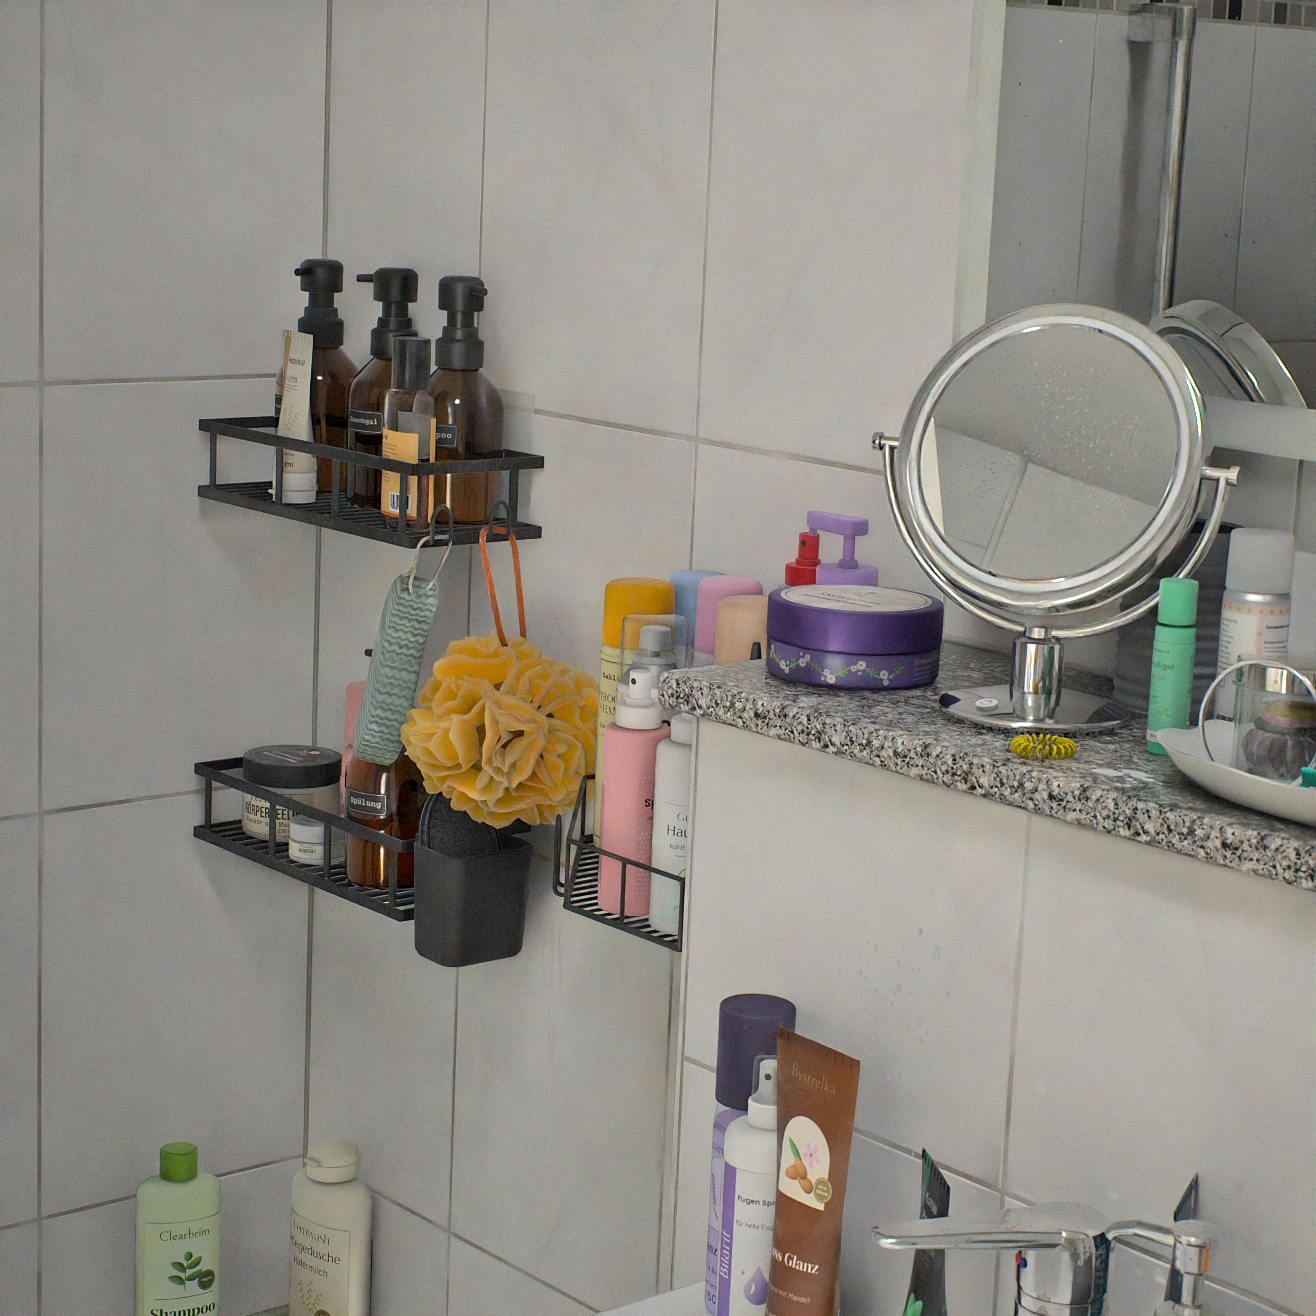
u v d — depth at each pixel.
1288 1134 1.377
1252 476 1.619
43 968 2.245
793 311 1.892
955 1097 1.546
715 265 1.946
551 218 2.075
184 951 2.328
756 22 1.893
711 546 1.976
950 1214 1.557
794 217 1.883
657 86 1.974
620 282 2.023
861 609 1.640
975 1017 1.529
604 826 1.777
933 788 1.537
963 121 1.761
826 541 1.888
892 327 1.824
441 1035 2.276
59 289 2.151
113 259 2.176
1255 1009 1.385
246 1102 2.395
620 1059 2.105
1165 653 1.494
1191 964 1.413
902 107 1.800
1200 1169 1.421
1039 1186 1.505
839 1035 1.612
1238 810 1.393
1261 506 1.617
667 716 1.835
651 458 2.015
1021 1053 1.506
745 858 1.658
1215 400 1.634
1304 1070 1.366
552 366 2.090
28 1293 2.288
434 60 2.164
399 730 2.061
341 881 2.164
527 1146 2.202
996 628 1.780
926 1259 1.474
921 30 1.781
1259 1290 1.399
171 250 2.207
